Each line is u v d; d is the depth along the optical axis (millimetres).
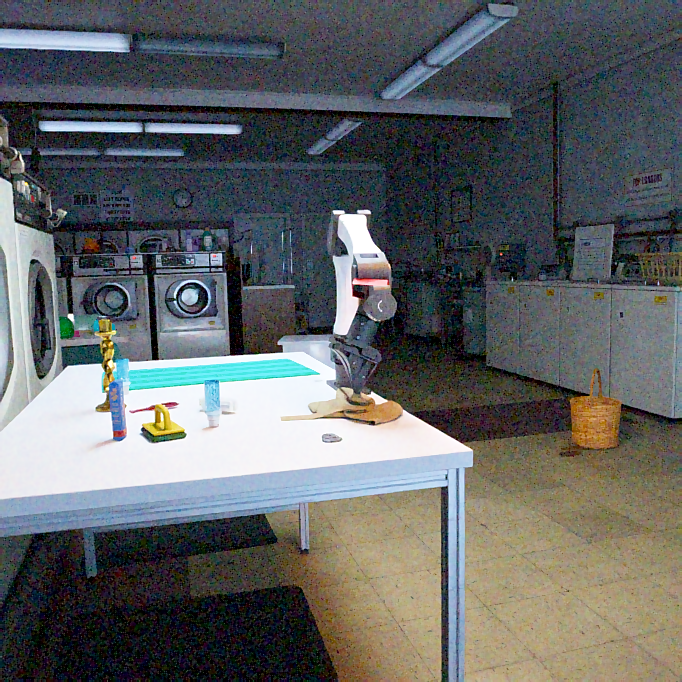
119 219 10999
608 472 3395
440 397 5461
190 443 1207
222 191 11405
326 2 4609
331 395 1627
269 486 1029
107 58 5657
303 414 1424
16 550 1965
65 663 1826
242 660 1828
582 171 6523
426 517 2868
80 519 976
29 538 2153
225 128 8252
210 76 6314
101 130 7968
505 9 4616
